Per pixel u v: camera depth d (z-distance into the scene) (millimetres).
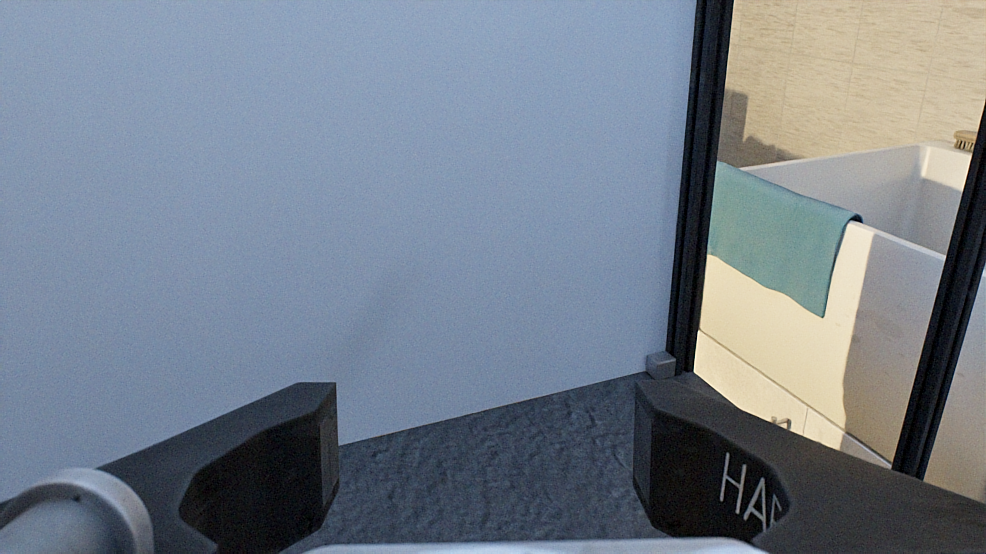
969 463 914
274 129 680
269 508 134
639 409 158
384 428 856
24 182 616
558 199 829
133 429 737
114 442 734
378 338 807
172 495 104
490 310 851
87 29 592
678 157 872
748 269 1232
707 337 1387
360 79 693
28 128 603
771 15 1867
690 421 137
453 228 792
